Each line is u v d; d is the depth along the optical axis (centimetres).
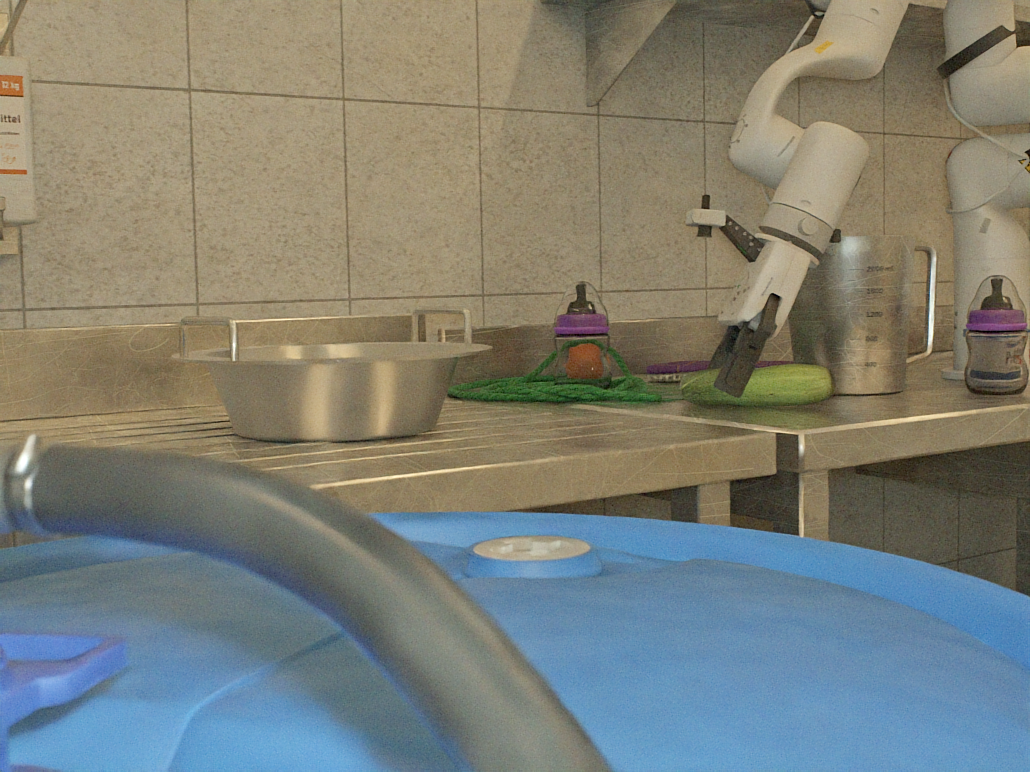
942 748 33.5
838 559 56.6
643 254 194.5
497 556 56.4
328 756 32.9
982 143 169.6
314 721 34.1
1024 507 239.5
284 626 43.8
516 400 154.7
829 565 56.9
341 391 117.1
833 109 214.9
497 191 179.8
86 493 25.0
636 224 193.5
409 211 172.5
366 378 117.2
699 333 198.1
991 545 244.2
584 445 114.1
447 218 175.7
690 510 121.1
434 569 22.1
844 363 153.1
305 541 22.6
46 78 146.1
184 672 38.5
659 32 193.9
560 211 185.8
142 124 152.4
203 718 35.2
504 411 144.0
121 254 151.9
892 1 151.1
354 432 119.0
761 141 147.5
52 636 31.6
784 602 46.9
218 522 23.6
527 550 59.6
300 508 23.1
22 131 135.4
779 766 31.6
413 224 172.9
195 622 44.0
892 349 153.5
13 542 84.3
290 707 35.3
